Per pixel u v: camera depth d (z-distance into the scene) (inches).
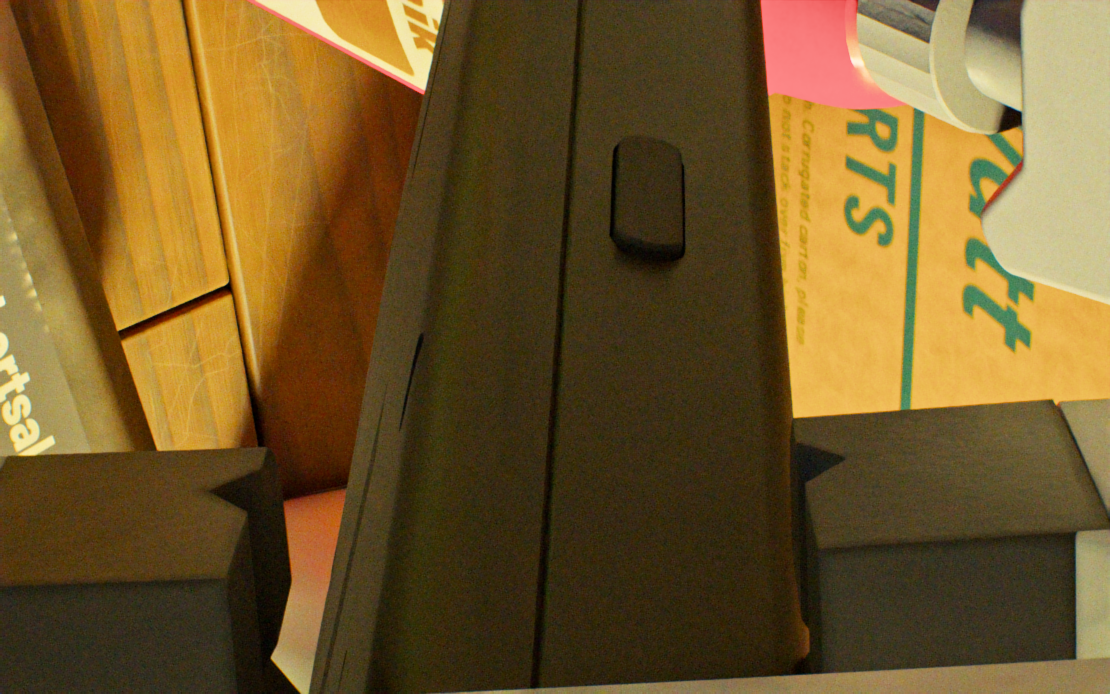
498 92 6.47
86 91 26.76
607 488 5.07
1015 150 26.79
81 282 24.94
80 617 4.04
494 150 6.19
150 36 26.95
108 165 27.16
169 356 28.25
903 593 4.02
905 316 28.58
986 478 4.22
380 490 6.11
